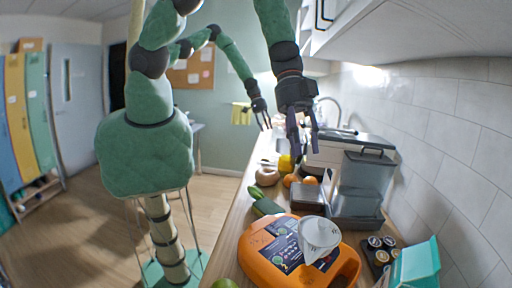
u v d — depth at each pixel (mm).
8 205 786
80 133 2086
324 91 1688
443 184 299
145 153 473
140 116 427
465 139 235
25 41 694
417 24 207
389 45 384
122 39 2125
